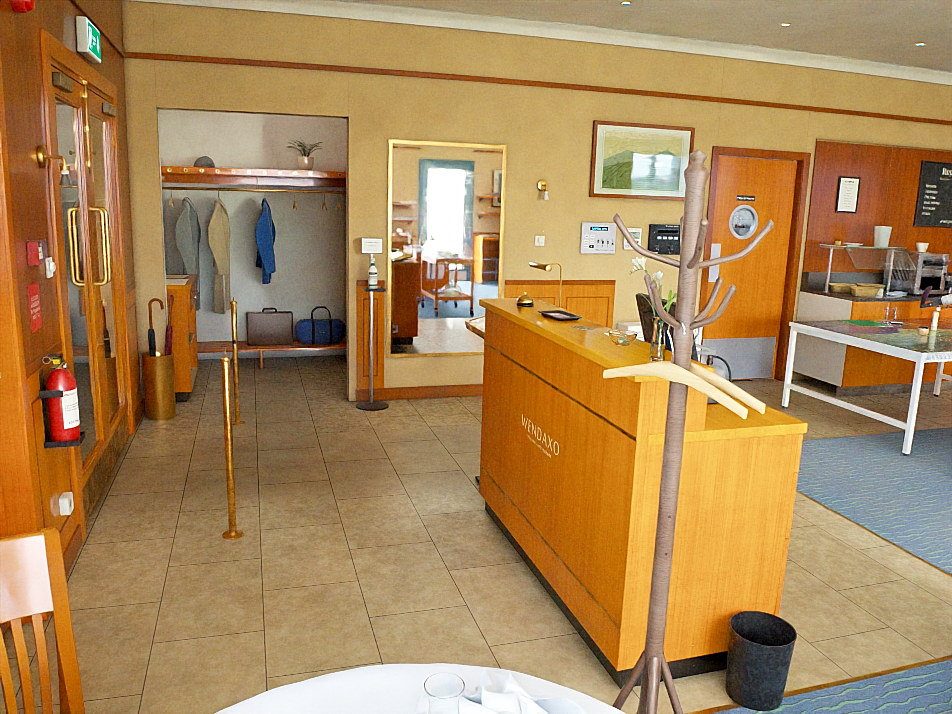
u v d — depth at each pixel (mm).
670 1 5017
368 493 4144
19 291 2657
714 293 1762
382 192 5723
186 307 5672
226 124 6929
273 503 3964
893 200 7121
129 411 4956
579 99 6024
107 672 2505
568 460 2821
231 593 3051
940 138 7161
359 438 5079
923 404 6425
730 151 6498
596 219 6279
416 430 5295
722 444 2412
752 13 5226
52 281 3113
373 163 5659
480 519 3854
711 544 2483
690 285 1680
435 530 3709
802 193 6801
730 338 6969
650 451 2336
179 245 6364
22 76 2726
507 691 1237
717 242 6723
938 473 4706
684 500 2413
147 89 5110
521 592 3142
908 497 4294
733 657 2449
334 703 1290
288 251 7327
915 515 4037
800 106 6609
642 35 5987
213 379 6537
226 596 3027
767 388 6841
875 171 6991
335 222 7401
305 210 7295
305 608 2962
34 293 2831
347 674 1361
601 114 6104
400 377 6064
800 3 4904
